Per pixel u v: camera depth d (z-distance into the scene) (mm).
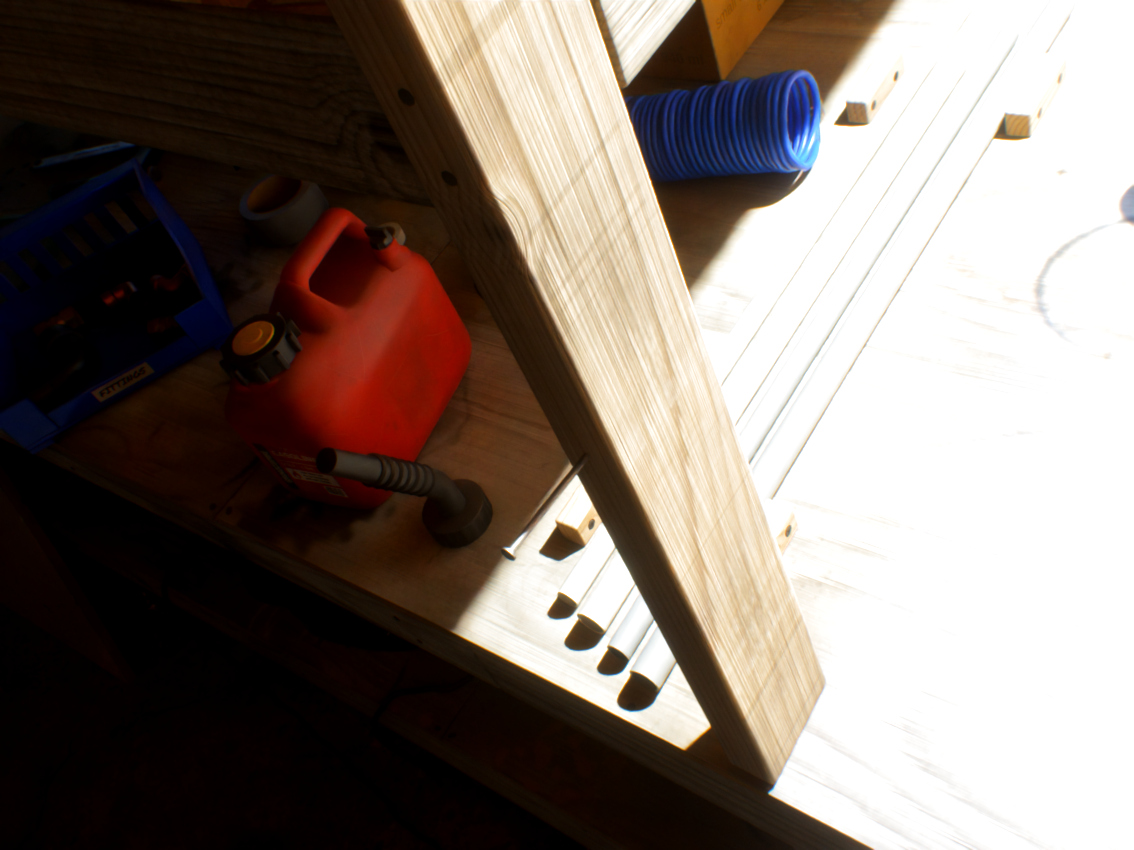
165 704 2380
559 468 1077
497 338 1227
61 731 2428
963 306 1041
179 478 1252
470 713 1575
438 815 2011
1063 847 739
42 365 1457
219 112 516
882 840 774
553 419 552
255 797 2162
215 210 1595
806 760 823
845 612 885
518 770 1497
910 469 948
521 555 1025
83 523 2109
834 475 969
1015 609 844
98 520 2101
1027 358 982
